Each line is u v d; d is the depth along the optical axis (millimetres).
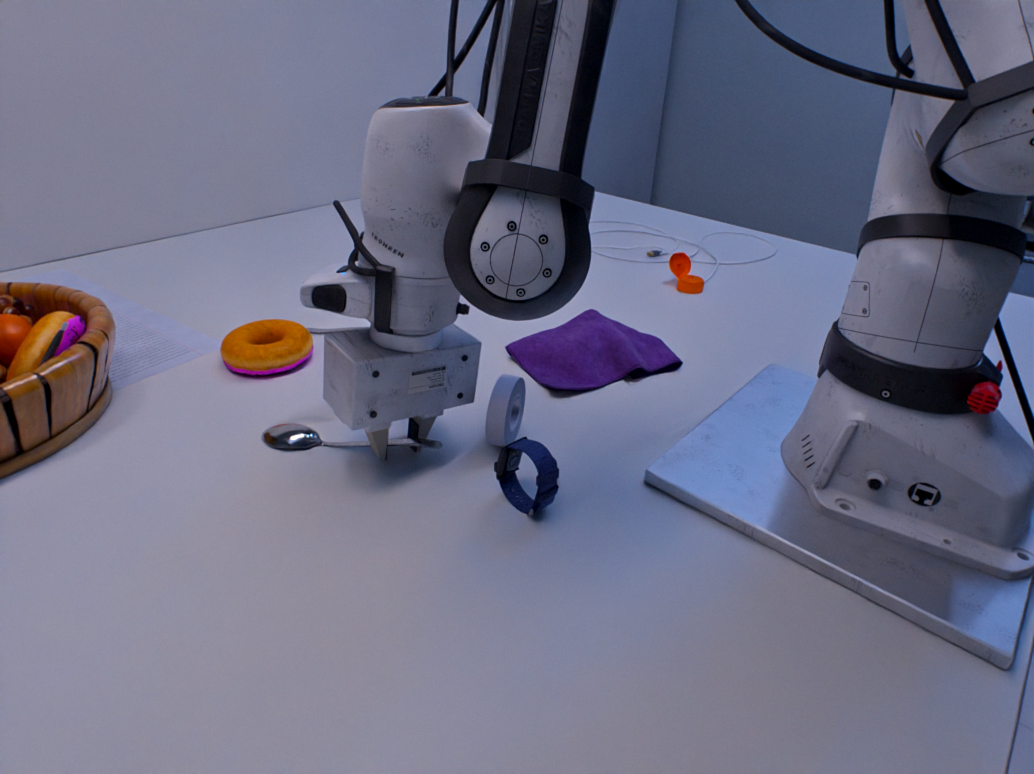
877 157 2245
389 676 430
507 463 569
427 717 406
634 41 2305
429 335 556
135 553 513
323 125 1306
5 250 985
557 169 406
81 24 957
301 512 561
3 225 972
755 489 590
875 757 396
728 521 565
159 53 1046
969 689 440
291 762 379
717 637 467
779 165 2460
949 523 534
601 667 442
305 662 436
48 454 611
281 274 1029
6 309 661
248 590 486
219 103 1142
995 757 400
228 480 594
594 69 391
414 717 406
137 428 657
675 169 2732
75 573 494
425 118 465
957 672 451
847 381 548
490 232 411
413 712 409
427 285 518
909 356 510
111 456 617
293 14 1183
